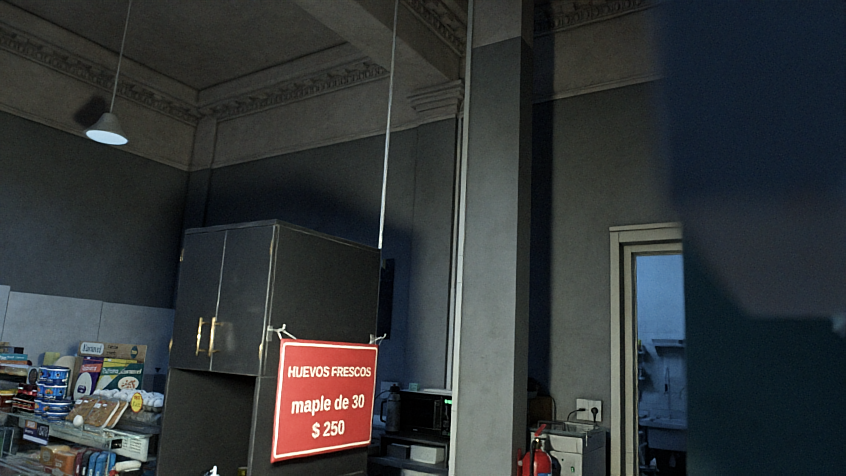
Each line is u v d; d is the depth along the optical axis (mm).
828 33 181
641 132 3587
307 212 5073
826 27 182
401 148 4623
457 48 4390
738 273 334
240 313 1981
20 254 4692
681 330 7140
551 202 3832
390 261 4466
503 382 2878
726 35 199
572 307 3623
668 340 6969
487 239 3077
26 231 4740
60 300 4608
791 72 185
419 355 4131
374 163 4750
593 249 3618
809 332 945
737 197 188
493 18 3323
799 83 184
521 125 3126
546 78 4024
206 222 5847
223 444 2322
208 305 2084
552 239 3780
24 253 4718
